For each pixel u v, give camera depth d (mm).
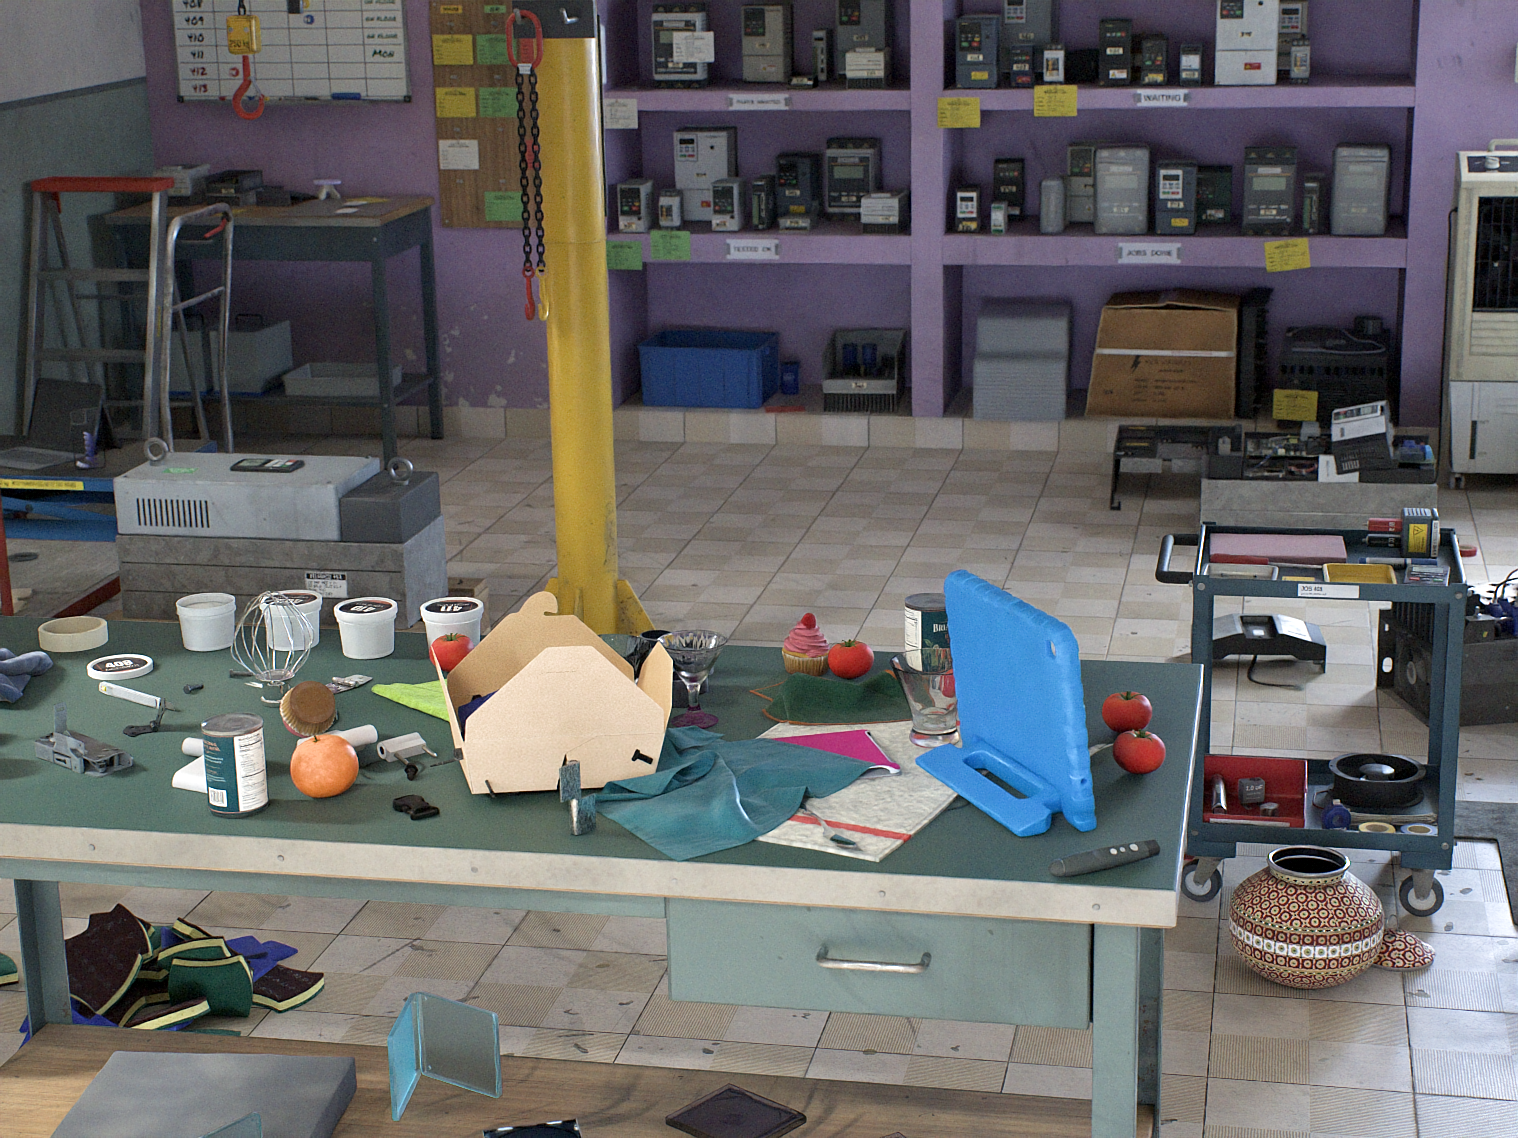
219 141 8312
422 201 8089
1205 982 4200
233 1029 4111
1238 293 8265
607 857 2661
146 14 8245
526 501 7526
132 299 7675
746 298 8606
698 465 7933
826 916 2659
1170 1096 3817
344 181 8261
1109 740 2979
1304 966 4085
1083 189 8070
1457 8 7421
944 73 7817
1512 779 5090
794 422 8162
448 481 7797
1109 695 3140
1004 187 8134
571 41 5408
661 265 8636
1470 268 7195
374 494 5743
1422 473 6770
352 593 5773
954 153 8117
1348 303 8203
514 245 8202
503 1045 4031
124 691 3204
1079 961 2614
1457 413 7311
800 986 2687
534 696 2779
